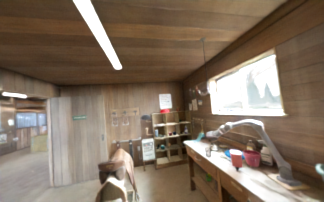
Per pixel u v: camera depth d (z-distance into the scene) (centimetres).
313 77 78.1
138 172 254.1
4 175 296.5
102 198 101.5
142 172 252.7
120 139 277.7
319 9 73.3
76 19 88.1
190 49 148.8
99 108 249.2
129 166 135.6
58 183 224.8
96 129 245.3
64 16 84.6
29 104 959.1
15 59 136.6
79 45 120.5
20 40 105.5
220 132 112.5
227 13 95.1
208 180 171.2
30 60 141.7
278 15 94.4
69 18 86.7
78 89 266.3
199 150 148.9
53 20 87.3
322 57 73.6
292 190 71.0
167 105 305.3
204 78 209.8
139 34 111.5
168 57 166.3
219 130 114.1
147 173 246.9
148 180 221.6
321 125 76.3
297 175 84.4
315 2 74.7
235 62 140.0
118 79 252.0
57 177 225.0
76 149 235.0
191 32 115.2
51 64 156.7
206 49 152.6
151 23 98.8
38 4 74.3
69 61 152.7
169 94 308.2
